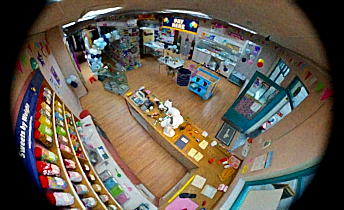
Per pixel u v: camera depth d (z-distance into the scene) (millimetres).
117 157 1820
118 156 1977
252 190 837
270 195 518
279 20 349
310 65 742
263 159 990
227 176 1325
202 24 4874
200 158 1575
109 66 2974
